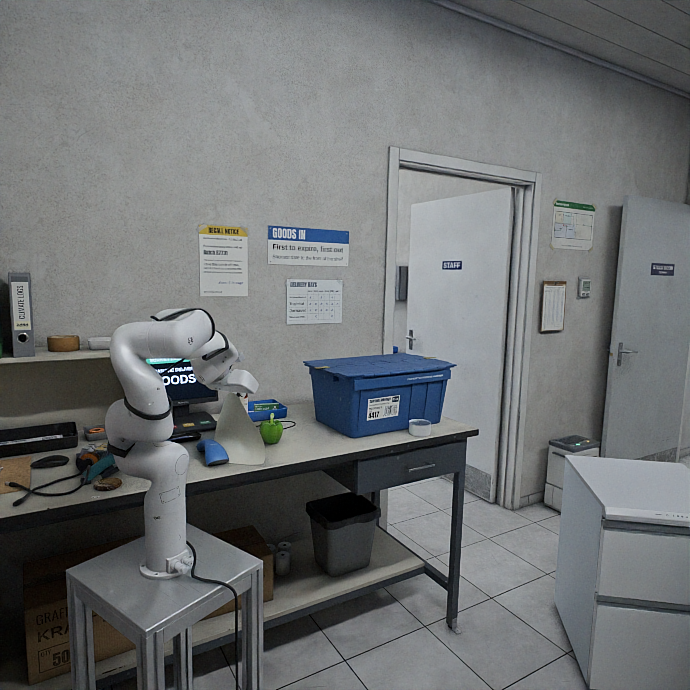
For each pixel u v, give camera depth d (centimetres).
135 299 200.5
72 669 125.1
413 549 283.3
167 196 201.7
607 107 332.6
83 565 124.1
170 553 120.3
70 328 190.2
